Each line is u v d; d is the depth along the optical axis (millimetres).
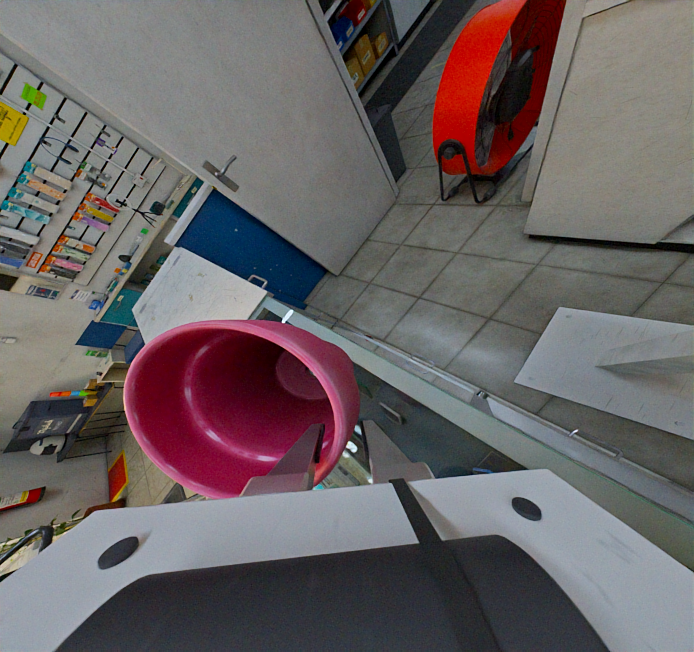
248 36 791
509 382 1007
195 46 730
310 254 1508
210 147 890
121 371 2789
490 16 782
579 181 747
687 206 678
